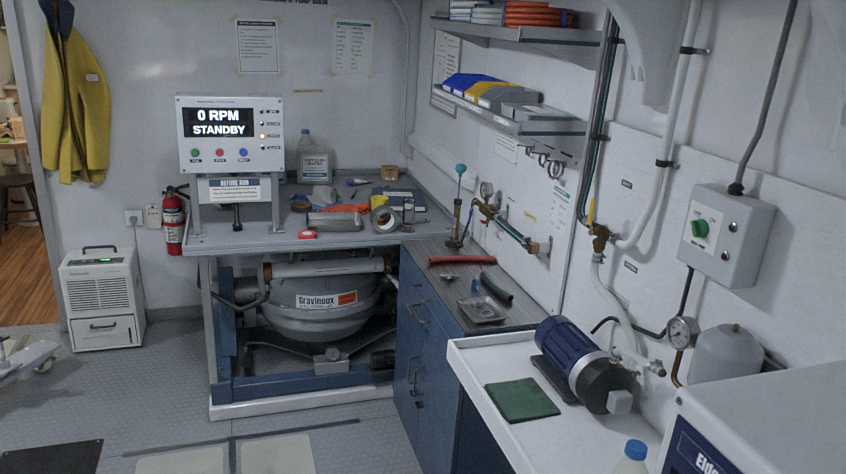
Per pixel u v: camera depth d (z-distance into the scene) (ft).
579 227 5.847
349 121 10.922
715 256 3.823
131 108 9.731
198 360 10.145
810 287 3.416
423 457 7.675
